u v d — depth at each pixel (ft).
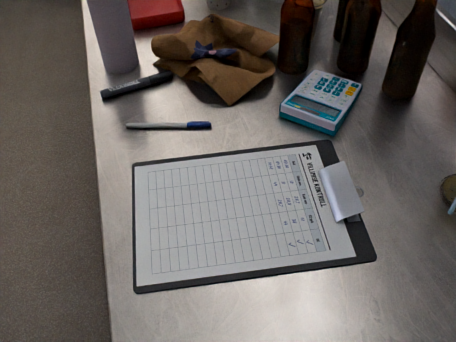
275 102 2.813
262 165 2.480
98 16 2.739
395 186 2.373
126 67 3.017
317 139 2.603
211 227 2.239
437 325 1.908
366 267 2.087
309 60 3.065
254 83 2.799
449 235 2.178
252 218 2.264
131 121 2.749
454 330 1.892
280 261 2.109
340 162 2.398
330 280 2.052
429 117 2.685
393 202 2.310
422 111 2.719
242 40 2.995
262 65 2.961
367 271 2.074
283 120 2.710
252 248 2.157
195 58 2.939
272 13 3.441
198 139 2.635
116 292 2.050
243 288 2.042
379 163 2.475
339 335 1.895
